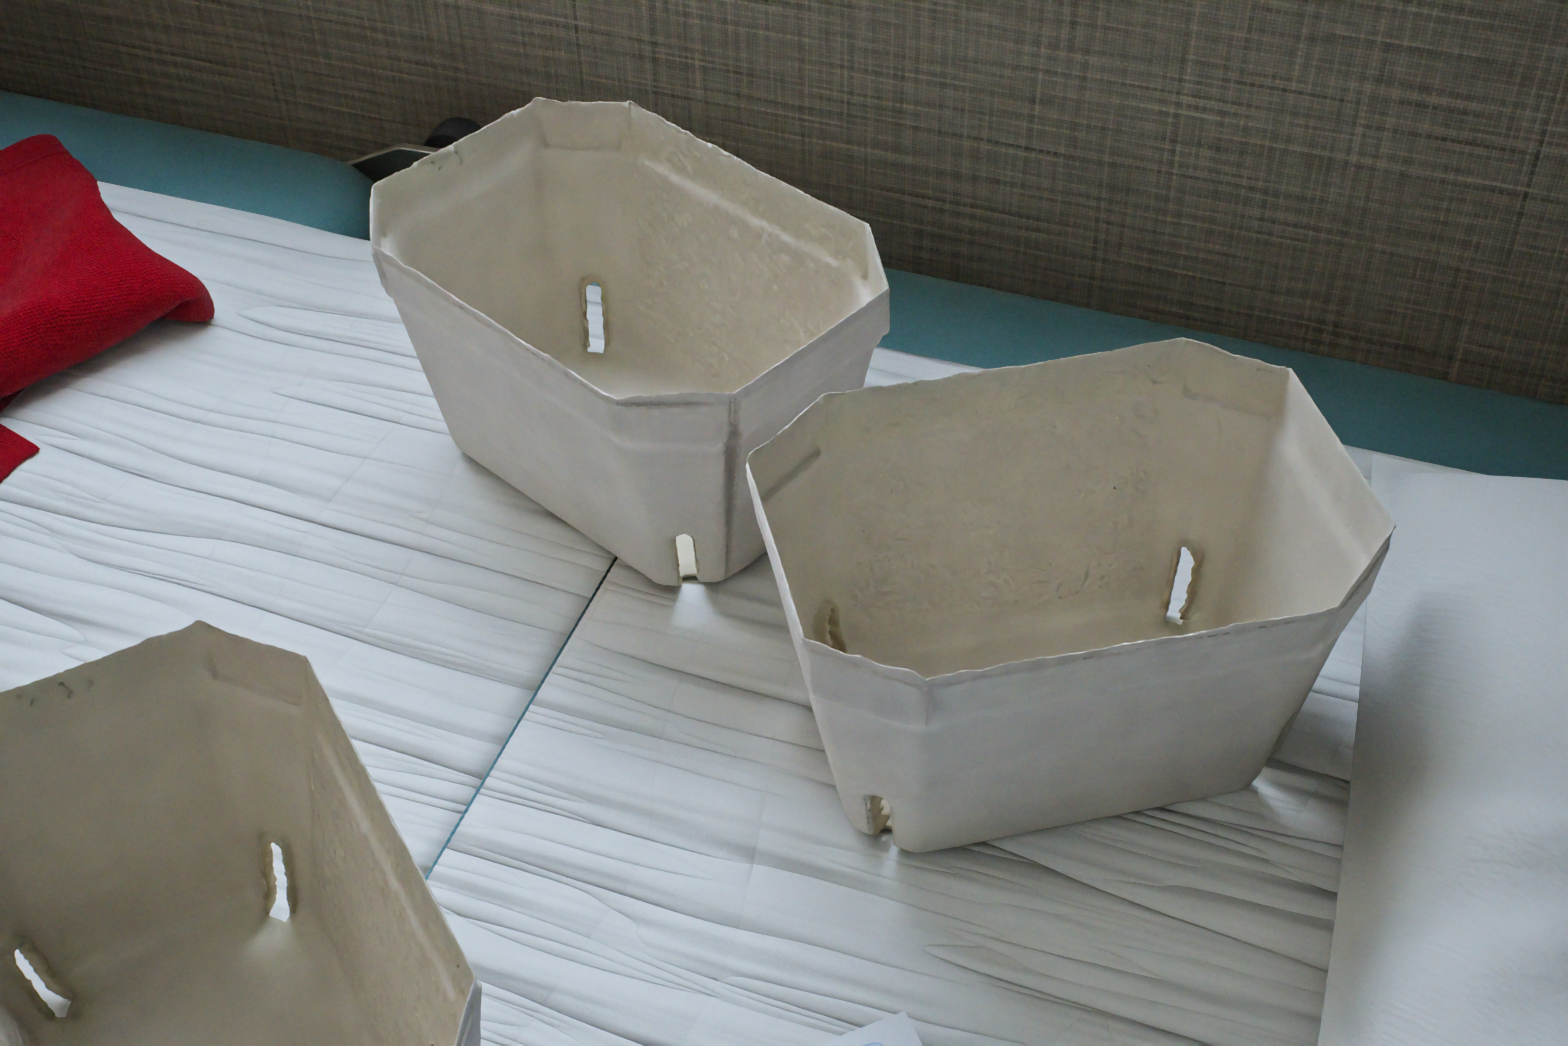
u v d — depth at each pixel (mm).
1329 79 824
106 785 585
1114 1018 599
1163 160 876
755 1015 602
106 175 936
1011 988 607
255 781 602
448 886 638
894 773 601
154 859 606
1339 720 681
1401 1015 543
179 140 958
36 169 909
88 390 818
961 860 642
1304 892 631
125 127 967
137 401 813
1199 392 670
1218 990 606
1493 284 861
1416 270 870
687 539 746
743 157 955
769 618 720
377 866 541
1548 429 792
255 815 611
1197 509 689
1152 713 597
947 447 662
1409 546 699
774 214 739
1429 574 671
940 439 660
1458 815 577
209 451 792
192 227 899
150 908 615
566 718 688
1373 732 653
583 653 709
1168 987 607
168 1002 605
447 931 499
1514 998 528
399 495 770
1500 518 672
